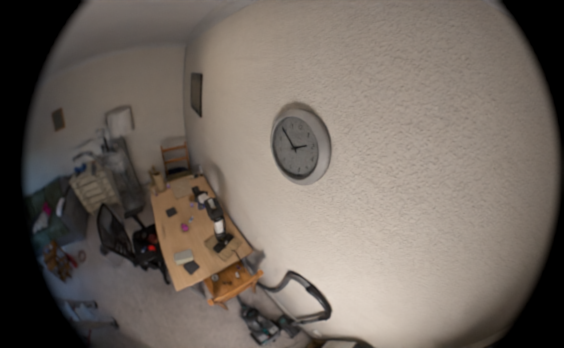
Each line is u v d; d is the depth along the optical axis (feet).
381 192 1.121
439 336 0.596
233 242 3.664
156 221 3.371
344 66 1.033
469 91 0.457
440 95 0.621
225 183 3.860
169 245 2.995
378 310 1.335
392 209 1.077
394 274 1.136
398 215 1.046
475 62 0.338
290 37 1.272
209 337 2.621
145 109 5.236
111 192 4.365
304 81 1.350
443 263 0.760
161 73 4.903
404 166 0.942
